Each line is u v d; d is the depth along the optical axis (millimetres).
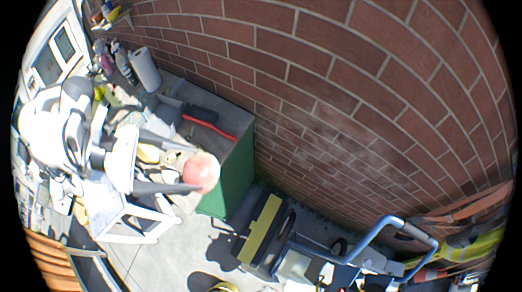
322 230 1294
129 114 681
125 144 202
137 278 914
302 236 1155
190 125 662
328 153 628
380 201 656
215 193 707
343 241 1068
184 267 1076
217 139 638
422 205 464
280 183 1259
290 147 760
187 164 295
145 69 626
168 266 1054
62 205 795
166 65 802
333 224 1313
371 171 546
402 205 563
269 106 614
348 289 332
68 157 89
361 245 332
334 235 1270
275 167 1056
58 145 86
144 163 571
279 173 1101
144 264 1009
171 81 785
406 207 552
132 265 968
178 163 584
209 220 1297
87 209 462
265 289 1049
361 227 1080
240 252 1119
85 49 1365
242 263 1149
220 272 1097
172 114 682
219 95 750
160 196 1206
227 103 720
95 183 528
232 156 708
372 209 761
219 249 1190
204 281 1041
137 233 1140
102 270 669
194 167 293
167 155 595
